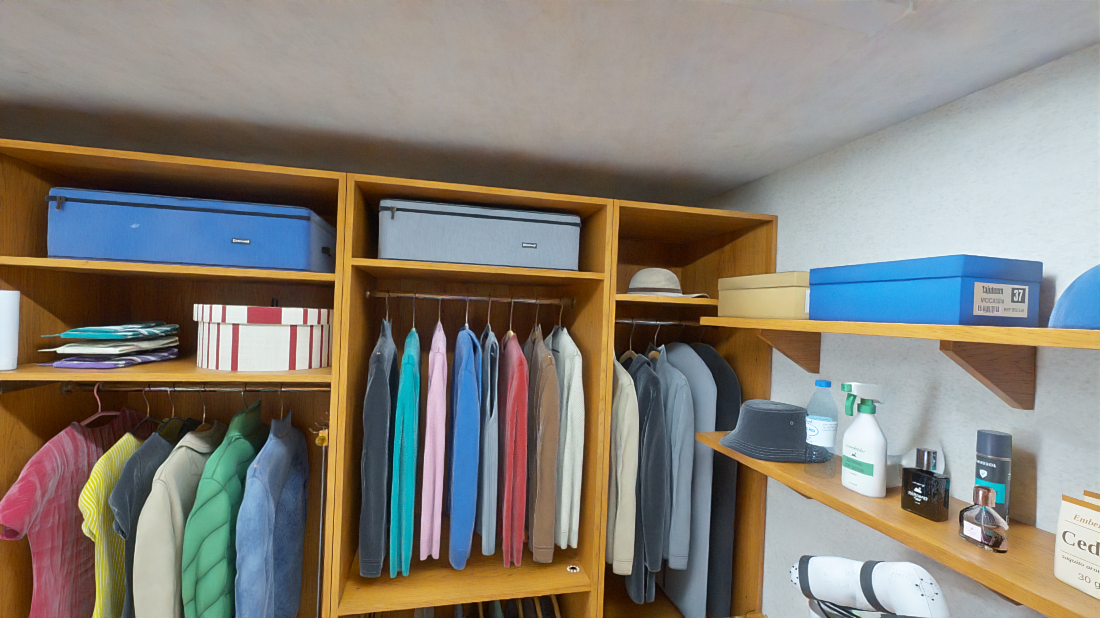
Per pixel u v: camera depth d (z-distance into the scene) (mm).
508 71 970
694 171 1582
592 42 855
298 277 1216
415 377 1358
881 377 1158
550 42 860
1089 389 791
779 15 758
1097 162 792
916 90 981
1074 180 820
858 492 983
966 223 985
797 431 1213
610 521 1537
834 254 1308
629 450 1470
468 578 1403
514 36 846
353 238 1255
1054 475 831
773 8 701
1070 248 822
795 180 1462
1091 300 625
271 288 1711
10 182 1142
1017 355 851
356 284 1332
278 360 1267
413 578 1392
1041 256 861
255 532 1234
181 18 831
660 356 1685
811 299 1077
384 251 1318
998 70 893
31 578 1248
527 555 1549
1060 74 844
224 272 1178
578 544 1536
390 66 969
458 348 1474
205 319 1240
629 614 1704
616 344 2015
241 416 1366
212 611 1209
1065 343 617
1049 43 804
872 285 934
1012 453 892
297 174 1203
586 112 1153
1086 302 630
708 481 1541
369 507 1312
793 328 1083
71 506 1229
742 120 1163
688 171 1585
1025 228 886
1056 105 848
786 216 1494
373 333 1754
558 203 1404
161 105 1213
